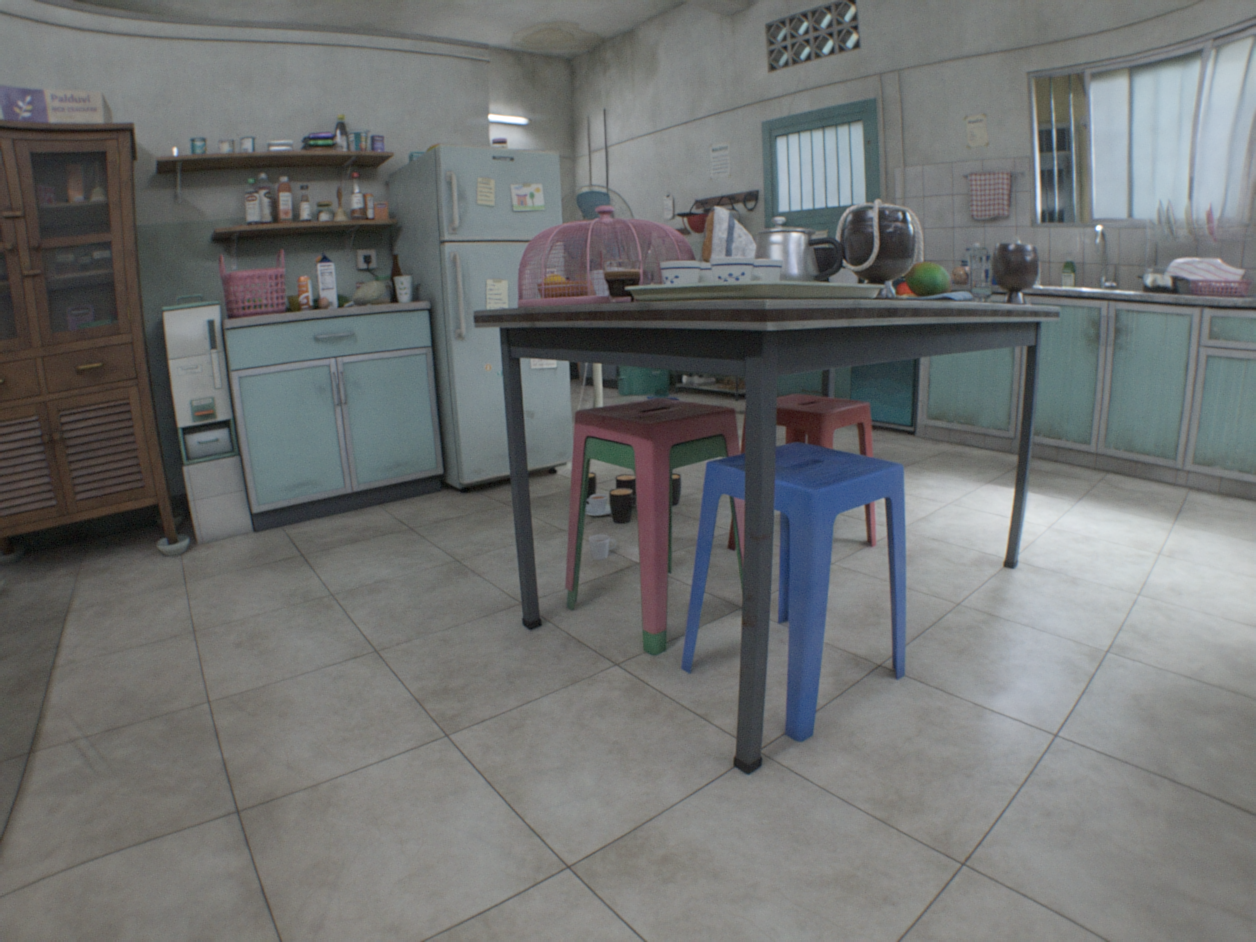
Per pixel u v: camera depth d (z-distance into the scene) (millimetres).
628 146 5577
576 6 4668
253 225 2279
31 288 1633
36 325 1666
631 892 799
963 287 3011
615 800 982
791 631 1091
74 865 760
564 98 6006
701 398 5037
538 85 5804
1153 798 811
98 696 1206
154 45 2010
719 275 889
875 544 1969
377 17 4465
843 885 777
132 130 1724
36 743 1023
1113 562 1692
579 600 1704
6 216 1539
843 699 1210
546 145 6004
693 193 5102
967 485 2540
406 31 4837
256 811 927
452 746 1123
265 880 787
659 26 4937
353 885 797
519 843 894
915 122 3510
